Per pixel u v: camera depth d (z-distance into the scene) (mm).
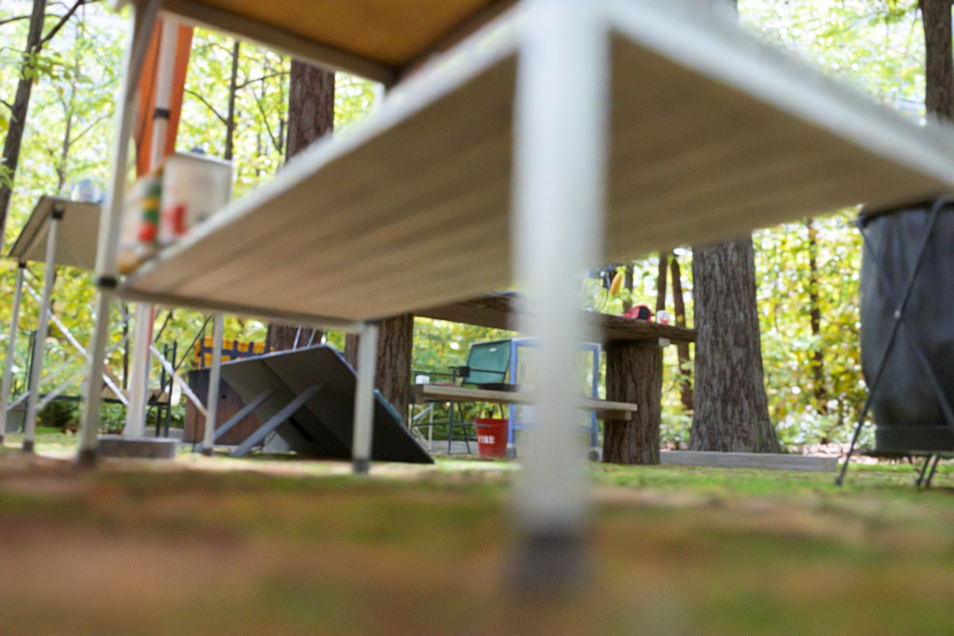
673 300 35142
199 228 981
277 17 1505
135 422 1841
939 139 585
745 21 457
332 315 1524
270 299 1377
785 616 318
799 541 605
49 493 701
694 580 397
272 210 837
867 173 653
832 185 686
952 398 1832
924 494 1591
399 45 1595
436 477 1493
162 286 1298
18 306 2584
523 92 534
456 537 537
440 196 772
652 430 4465
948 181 605
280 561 399
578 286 365
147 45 1321
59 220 1970
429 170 695
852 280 25943
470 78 517
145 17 1401
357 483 1173
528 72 505
